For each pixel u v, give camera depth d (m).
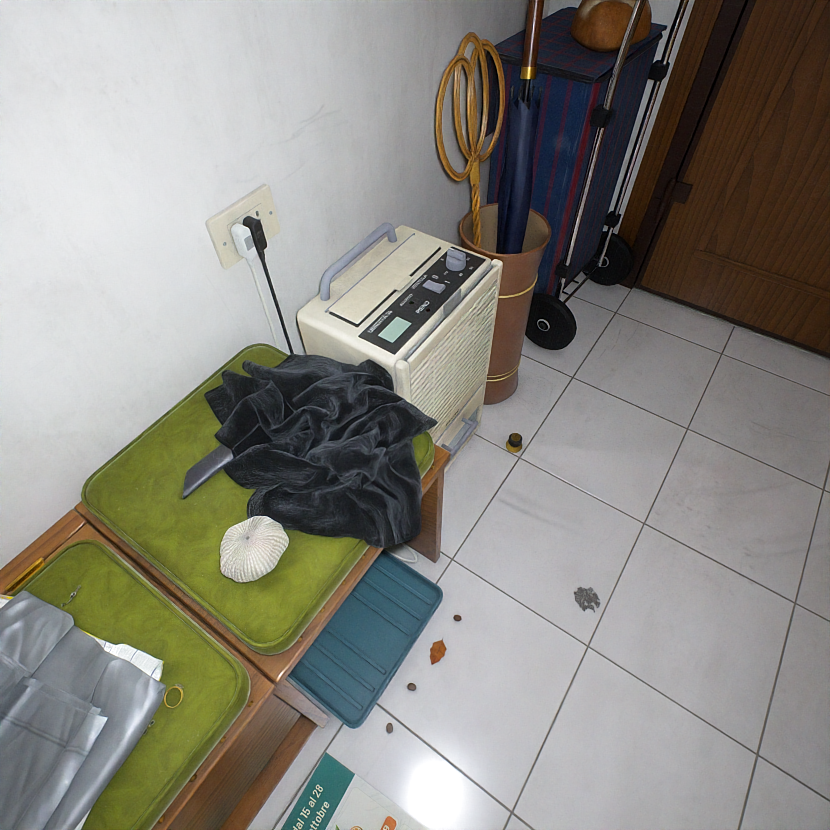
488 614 1.022
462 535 1.123
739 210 1.280
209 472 0.685
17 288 0.550
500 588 1.052
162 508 0.668
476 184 0.993
